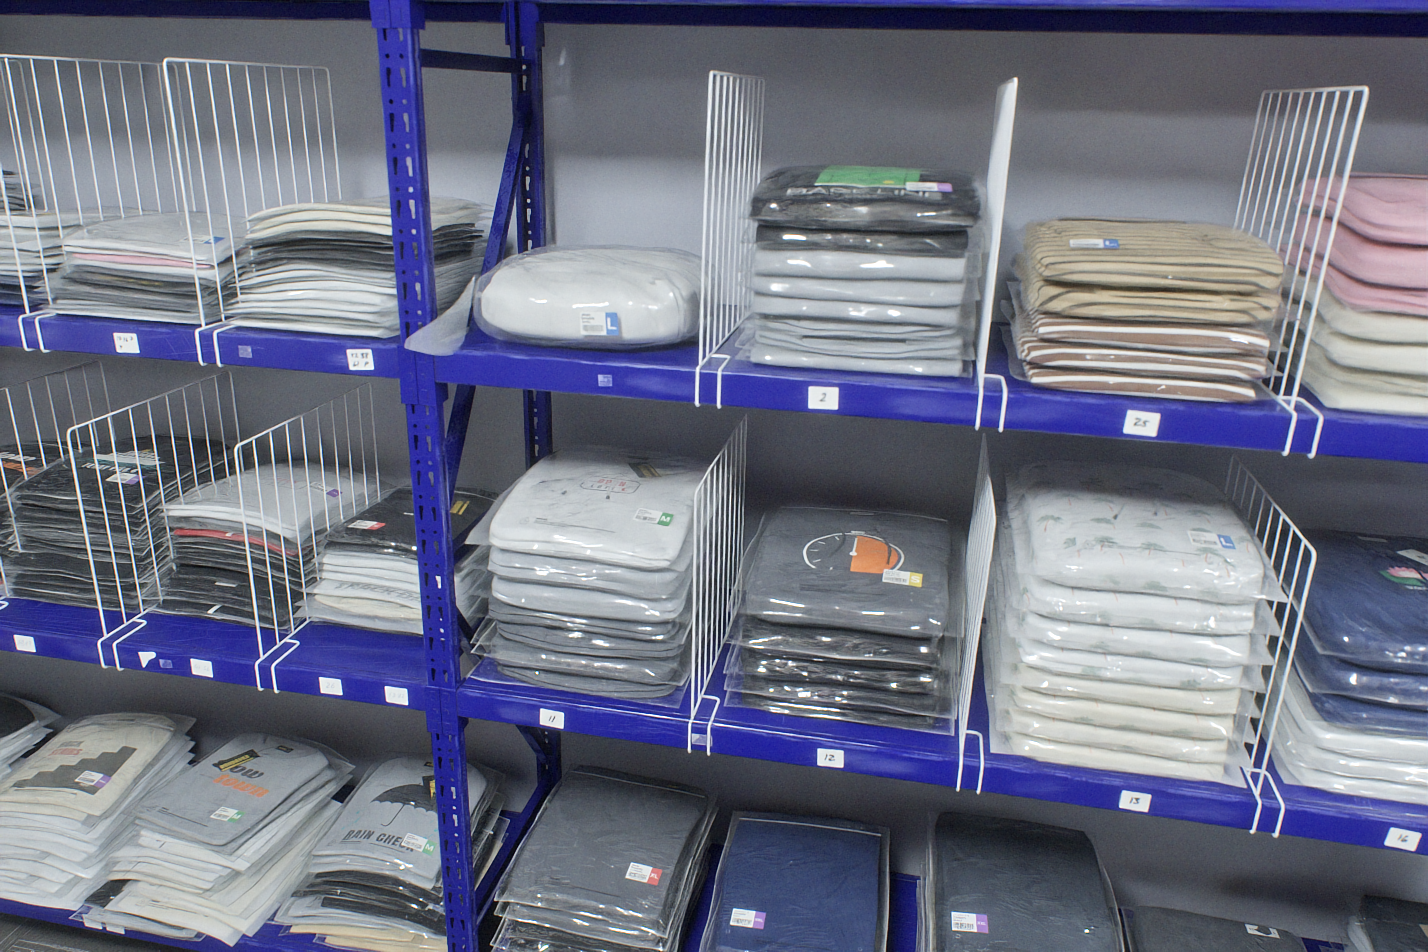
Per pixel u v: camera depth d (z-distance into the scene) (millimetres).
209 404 2313
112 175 2174
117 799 2270
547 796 2487
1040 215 1837
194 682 2591
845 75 1825
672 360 1516
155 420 2356
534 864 1950
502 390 2158
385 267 1592
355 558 1914
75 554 1984
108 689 2657
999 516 1911
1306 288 1334
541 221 1929
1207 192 1771
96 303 1676
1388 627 1477
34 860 2173
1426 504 1867
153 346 1636
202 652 1837
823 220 1412
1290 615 1636
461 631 1781
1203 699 1511
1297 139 1718
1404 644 1451
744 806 2382
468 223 1833
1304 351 1313
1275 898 2188
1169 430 1367
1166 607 1478
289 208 1610
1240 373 1350
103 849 2229
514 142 1835
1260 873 2176
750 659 1675
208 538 1960
